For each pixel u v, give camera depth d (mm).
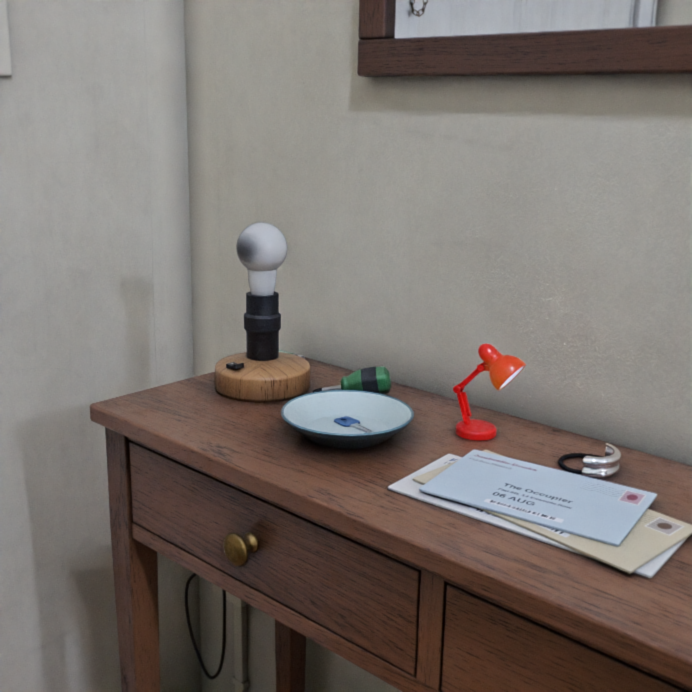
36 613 1297
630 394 923
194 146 1327
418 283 1087
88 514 1332
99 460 1328
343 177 1139
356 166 1121
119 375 1326
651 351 899
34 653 1308
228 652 1508
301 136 1176
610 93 880
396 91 1057
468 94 990
